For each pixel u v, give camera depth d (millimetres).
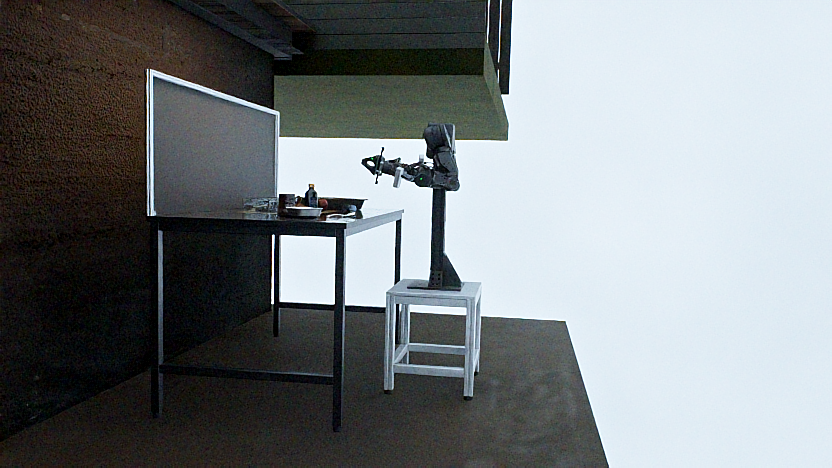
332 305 4067
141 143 3211
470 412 2856
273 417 2733
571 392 3172
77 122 2752
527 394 3124
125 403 2855
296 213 2698
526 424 2729
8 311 2425
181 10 3526
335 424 2590
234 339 4044
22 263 2483
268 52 4712
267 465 2273
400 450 2430
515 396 3089
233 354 3698
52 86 2602
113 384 3072
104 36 2906
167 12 3401
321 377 2583
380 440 2519
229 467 2249
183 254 3663
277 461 2307
